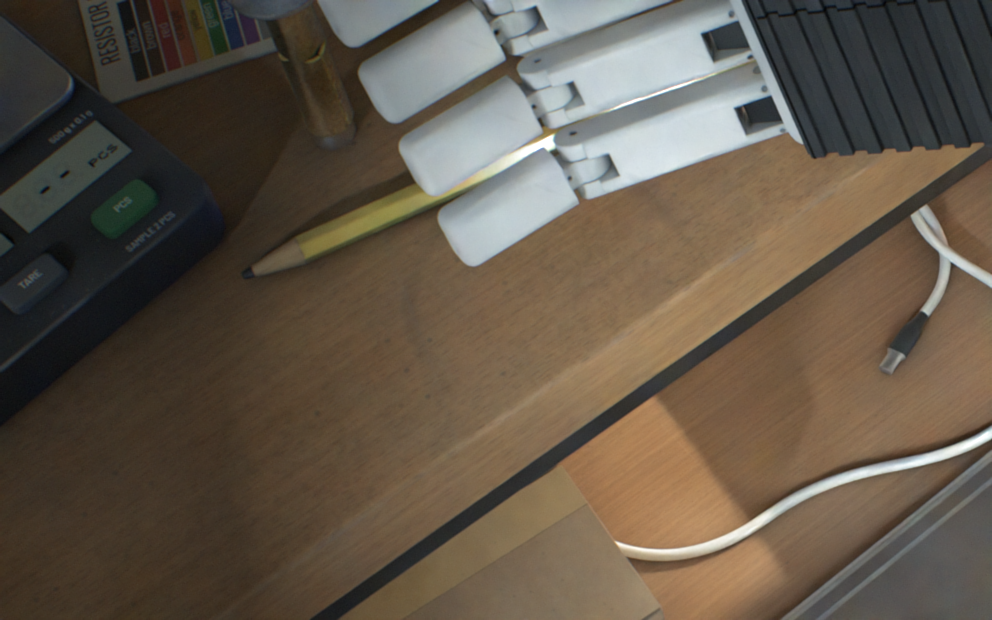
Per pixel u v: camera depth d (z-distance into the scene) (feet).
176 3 2.270
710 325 2.124
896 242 4.530
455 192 2.119
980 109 1.717
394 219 2.107
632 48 1.792
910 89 1.726
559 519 3.820
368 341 2.058
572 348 2.043
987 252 4.507
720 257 2.085
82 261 2.037
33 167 2.094
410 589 3.759
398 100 1.754
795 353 4.412
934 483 4.254
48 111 2.108
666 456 4.312
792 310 4.462
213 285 2.098
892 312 4.448
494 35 1.769
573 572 3.793
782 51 1.746
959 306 4.447
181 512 1.978
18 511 1.987
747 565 4.188
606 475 4.298
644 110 1.844
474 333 2.057
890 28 1.695
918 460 4.259
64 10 2.279
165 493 1.989
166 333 2.074
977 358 4.386
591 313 2.061
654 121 1.833
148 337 2.073
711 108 1.827
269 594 1.950
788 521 4.229
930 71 1.709
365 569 2.016
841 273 4.500
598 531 3.820
